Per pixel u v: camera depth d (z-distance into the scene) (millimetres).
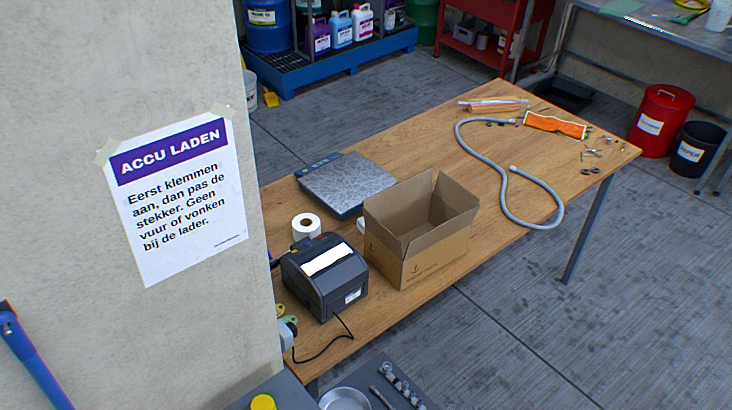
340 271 1643
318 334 1659
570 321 2815
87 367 985
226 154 921
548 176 2238
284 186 2167
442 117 2549
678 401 2500
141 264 933
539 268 3078
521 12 4080
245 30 4422
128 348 1025
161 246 940
